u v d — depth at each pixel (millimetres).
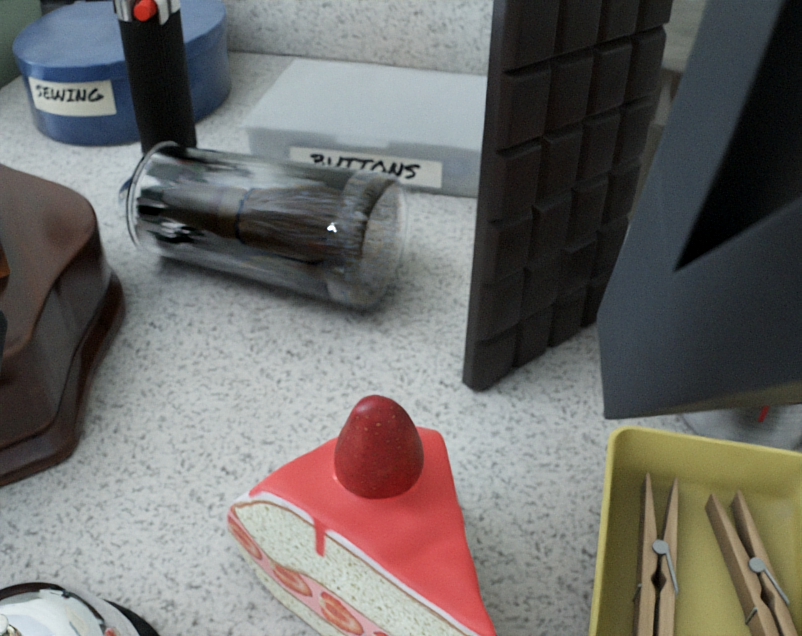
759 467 294
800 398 51
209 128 540
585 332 384
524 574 286
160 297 403
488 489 315
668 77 387
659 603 261
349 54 617
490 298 318
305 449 330
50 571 283
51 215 358
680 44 400
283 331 384
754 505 300
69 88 495
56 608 224
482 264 310
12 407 296
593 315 380
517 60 253
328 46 617
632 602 272
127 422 340
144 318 391
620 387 69
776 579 265
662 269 60
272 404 348
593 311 378
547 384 358
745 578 266
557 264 335
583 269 351
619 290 70
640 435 299
